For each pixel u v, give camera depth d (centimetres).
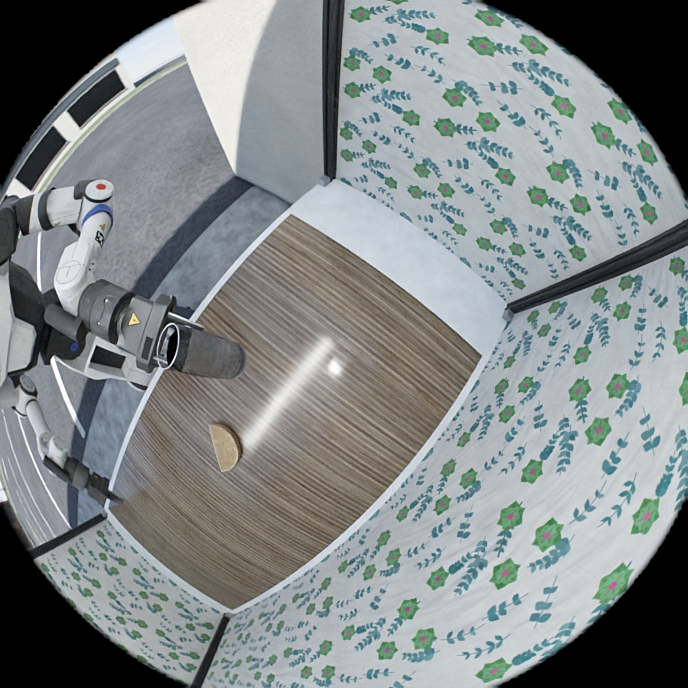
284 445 56.4
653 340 10.9
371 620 21.0
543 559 11.6
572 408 24.2
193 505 52.6
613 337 20.5
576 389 25.3
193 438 55.2
